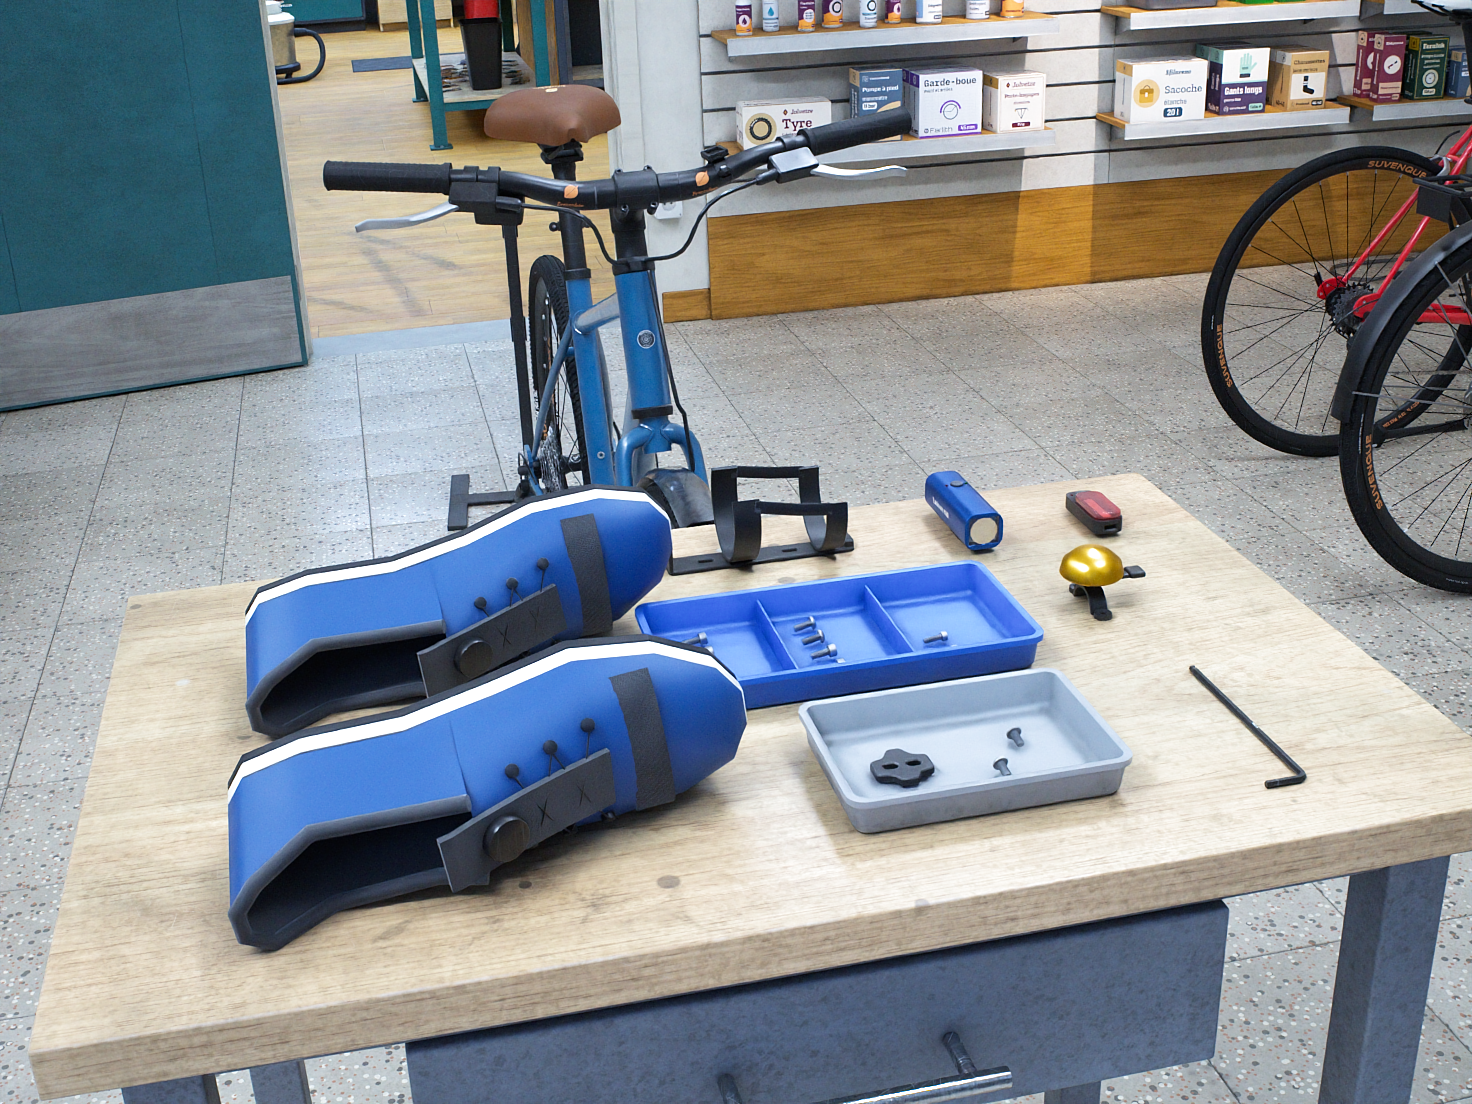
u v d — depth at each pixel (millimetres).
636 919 861
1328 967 2127
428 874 878
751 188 4774
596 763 893
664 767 918
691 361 4550
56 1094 794
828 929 856
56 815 2573
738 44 4411
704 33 4579
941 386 4279
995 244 5001
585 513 1105
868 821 917
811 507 1216
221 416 4284
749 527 1211
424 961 836
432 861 891
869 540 1289
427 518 3608
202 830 952
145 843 942
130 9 4147
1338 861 916
